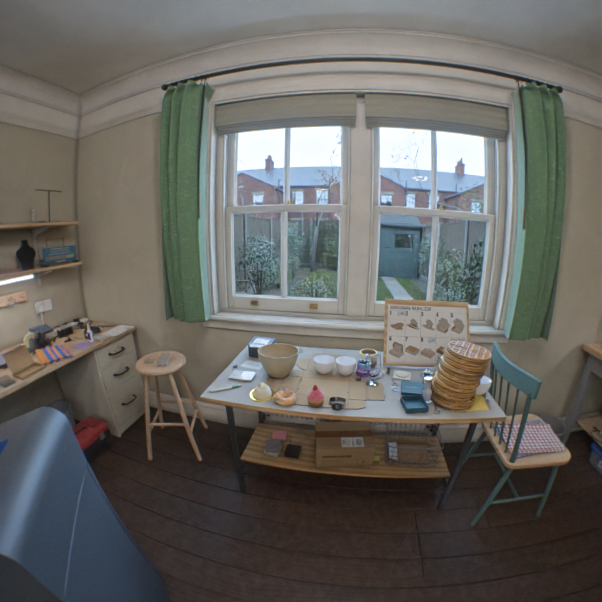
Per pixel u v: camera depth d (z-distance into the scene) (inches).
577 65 35.03
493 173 54.86
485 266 58.93
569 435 58.44
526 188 44.37
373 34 43.82
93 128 60.73
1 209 43.65
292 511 47.40
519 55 39.25
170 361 59.35
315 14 39.05
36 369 40.01
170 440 65.41
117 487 46.45
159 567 31.05
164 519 41.48
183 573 31.03
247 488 52.80
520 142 43.89
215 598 27.61
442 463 49.63
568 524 32.67
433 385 38.90
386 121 52.90
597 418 52.95
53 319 63.28
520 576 26.35
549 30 28.96
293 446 55.75
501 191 53.51
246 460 52.24
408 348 51.36
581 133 43.13
